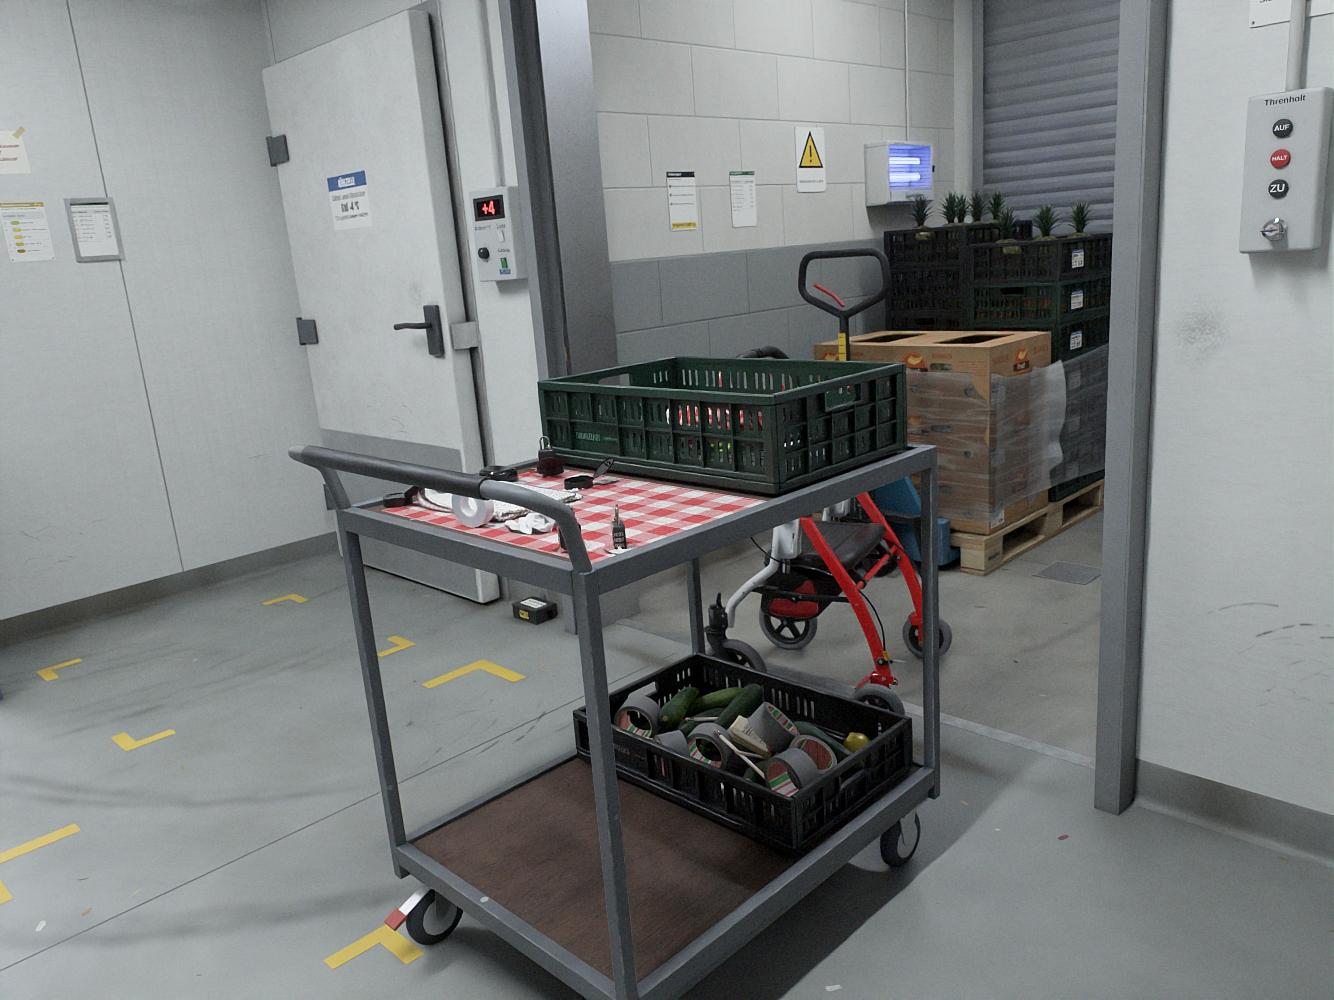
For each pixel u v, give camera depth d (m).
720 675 2.400
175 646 3.706
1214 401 1.971
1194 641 2.103
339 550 4.782
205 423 4.280
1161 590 2.128
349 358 4.164
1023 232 4.514
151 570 4.198
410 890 2.151
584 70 3.216
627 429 1.865
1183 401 2.011
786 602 2.791
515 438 3.650
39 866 2.349
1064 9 4.524
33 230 3.751
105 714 3.160
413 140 3.490
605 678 1.359
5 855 2.405
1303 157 1.728
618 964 1.461
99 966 1.985
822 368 1.985
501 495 1.253
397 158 3.584
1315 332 1.825
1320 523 1.889
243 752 2.836
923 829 2.227
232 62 4.180
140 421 4.097
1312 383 1.847
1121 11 1.852
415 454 3.961
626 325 3.637
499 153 3.346
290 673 3.372
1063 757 2.476
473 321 3.648
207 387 4.268
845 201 4.473
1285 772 2.035
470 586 3.894
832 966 1.832
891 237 4.421
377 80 3.562
